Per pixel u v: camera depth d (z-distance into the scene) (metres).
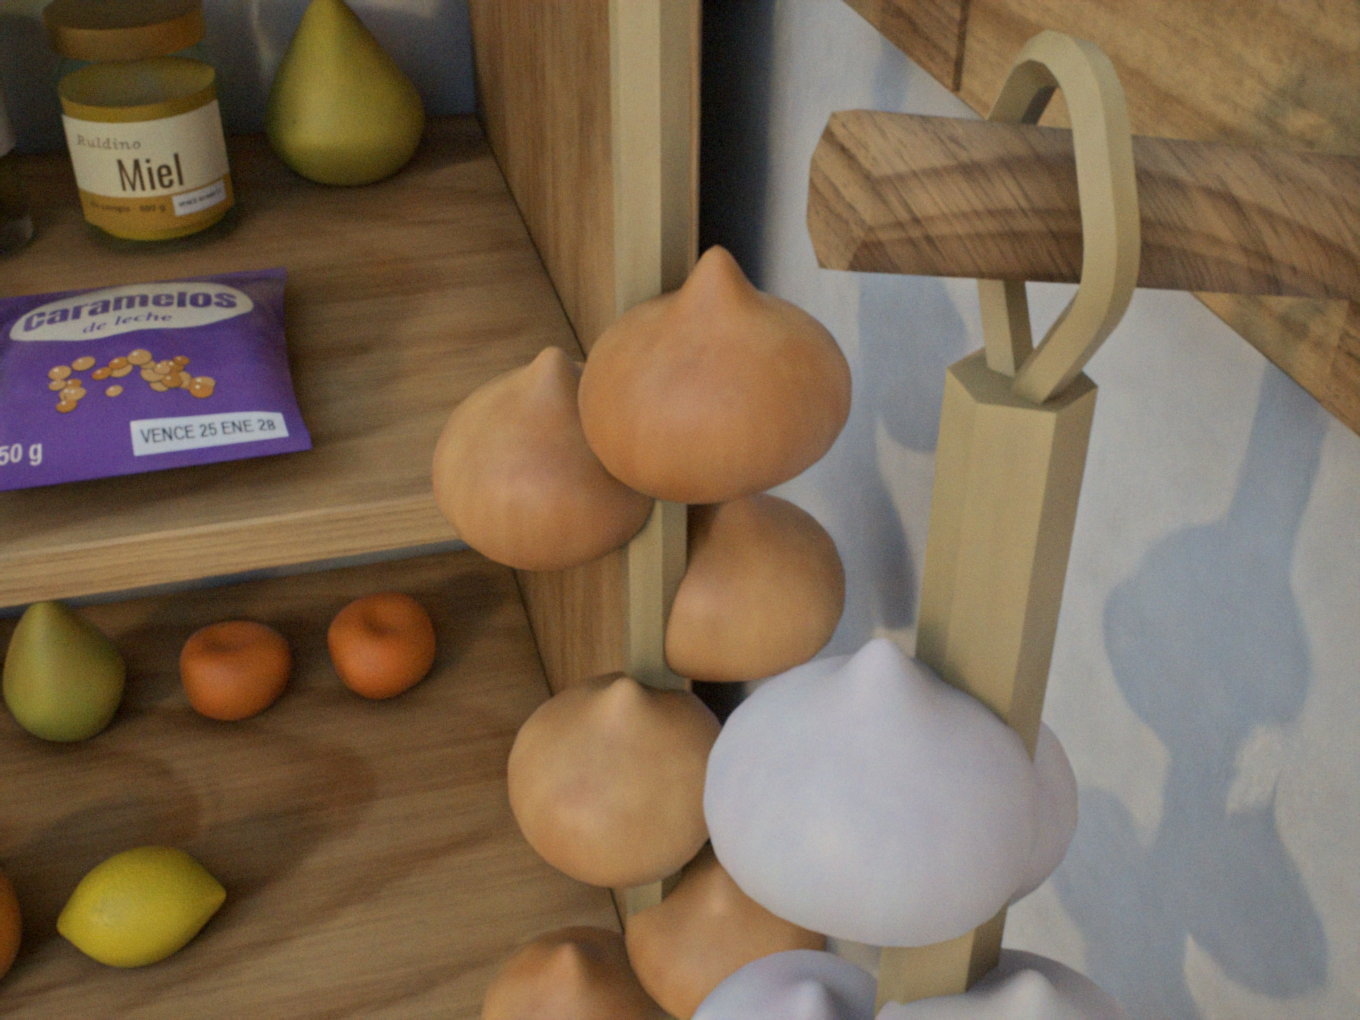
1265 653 0.290
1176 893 0.336
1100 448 0.340
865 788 0.188
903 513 0.463
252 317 0.596
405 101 0.754
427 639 0.905
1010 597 0.191
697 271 0.339
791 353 0.337
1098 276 0.159
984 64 0.324
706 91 0.604
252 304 0.607
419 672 0.899
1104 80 0.156
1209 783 0.316
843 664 0.205
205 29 0.688
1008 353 0.183
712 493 0.344
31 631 0.832
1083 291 0.160
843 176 0.162
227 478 0.559
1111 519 0.340
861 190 0.158
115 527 0.534
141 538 0.530
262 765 0.862
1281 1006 0.302
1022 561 0.188
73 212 0.750
